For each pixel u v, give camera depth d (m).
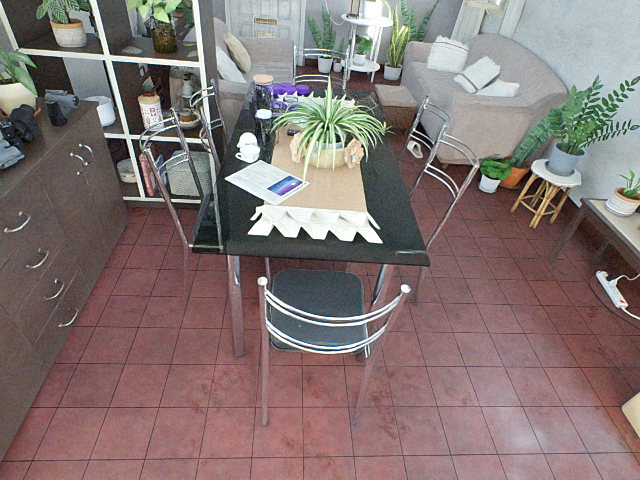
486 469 1.533
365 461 1.516
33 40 2.015
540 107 2.972
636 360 1.999
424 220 2.765
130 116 2.231
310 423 1.608
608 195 2.639
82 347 1.779
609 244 2.450
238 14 4.764
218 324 1.940
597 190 2.733
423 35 4.912
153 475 1.416
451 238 2.635
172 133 2.284
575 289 2.362
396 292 2.212
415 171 3.290
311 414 1.637
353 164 1.677
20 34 1.916
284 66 3.640
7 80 1.671
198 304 2.023
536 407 1.752
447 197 3.024
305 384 1.738
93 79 2.945
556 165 2.585
